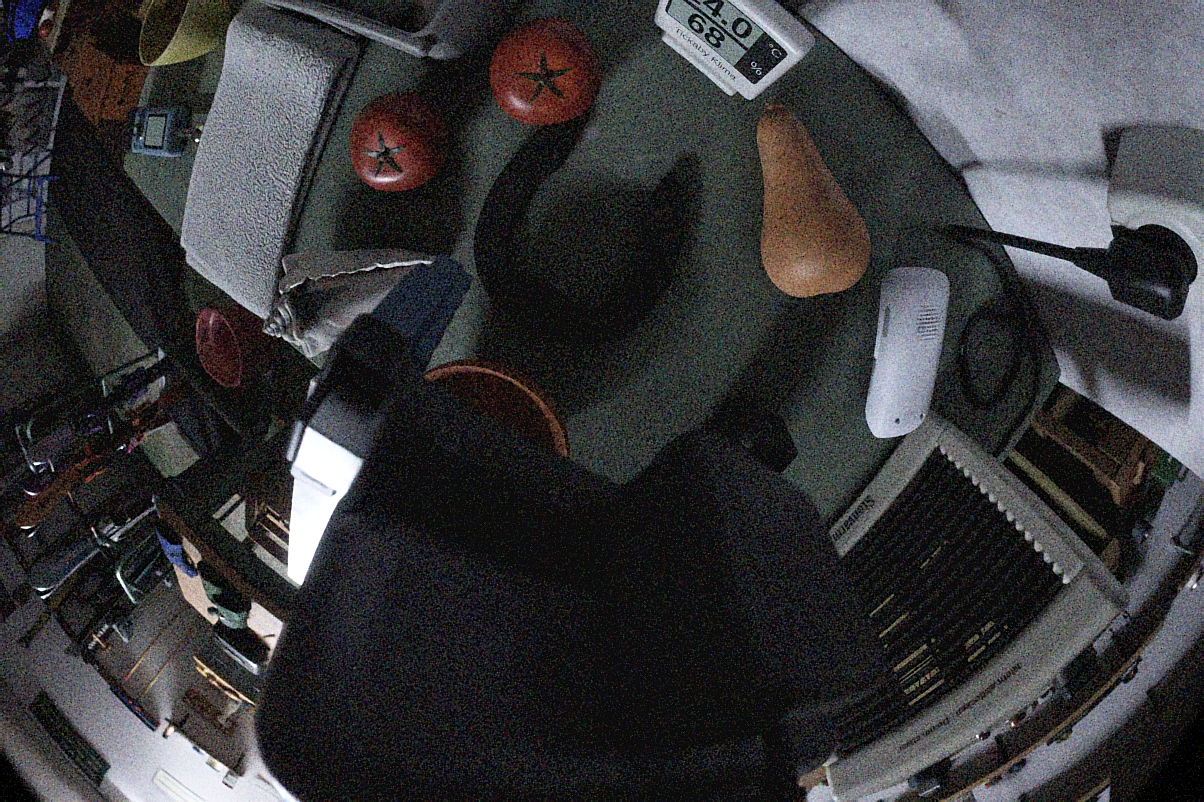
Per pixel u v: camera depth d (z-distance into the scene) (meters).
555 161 0.239
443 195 0.259
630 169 0.246
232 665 1.284
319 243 0.276
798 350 0.272
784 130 0.202
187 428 1.377
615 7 0.213
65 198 1.211
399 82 0.236
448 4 0.157
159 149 0.231
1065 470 0.792
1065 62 0.067
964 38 0.114
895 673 0.156
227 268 0.264
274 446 1.210
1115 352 0.144
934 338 0.216
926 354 0.220
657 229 0.247
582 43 0.182
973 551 0.158
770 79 0.185
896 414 0.236
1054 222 0.149
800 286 0.208
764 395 0.285
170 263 1.264
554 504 0.052
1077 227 0.129
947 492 0.203
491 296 0.269
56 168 1.141
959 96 0.153
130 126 0.220
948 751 0.083
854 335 0.265
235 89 0.217
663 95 0.230
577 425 0.303
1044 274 0.195
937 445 0.232
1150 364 0.101
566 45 0.178
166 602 1.397
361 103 0.242
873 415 0.250
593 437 0.305
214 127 0.227
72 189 1.186
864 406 0.281
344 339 0.054
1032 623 0.091
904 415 0.234
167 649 1.146
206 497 0.860
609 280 0.269
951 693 0.110
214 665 1.189
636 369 0.286
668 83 0.227
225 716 1.052
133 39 0.895
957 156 0.201
